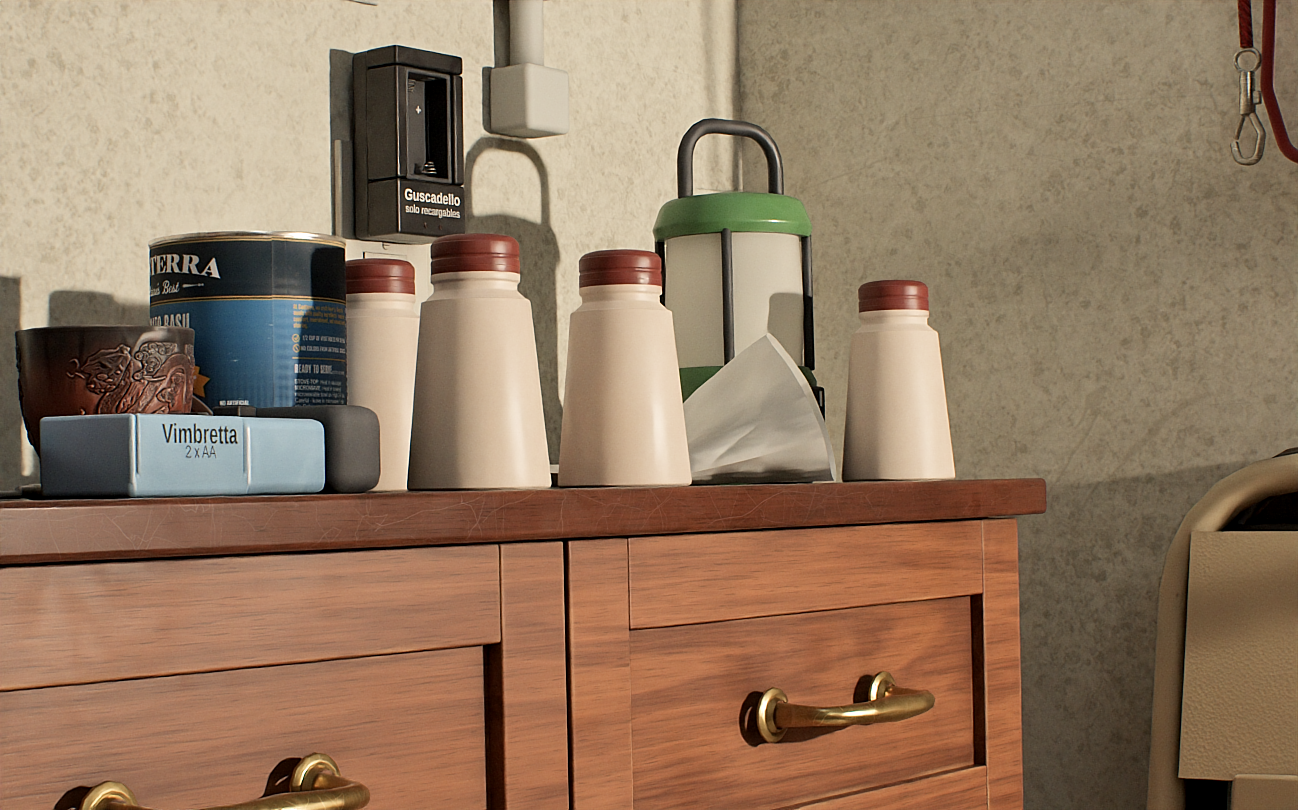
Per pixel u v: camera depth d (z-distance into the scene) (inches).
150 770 30.56
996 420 57.24
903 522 46.38
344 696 33.51
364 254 50.25
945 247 58.23
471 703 35.68
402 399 41.20
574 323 41.15
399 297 41.61
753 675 41.70
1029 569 56.60
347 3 50.47
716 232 49.64
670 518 38.62
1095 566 55.47
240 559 31.61
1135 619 54.78
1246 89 52.16
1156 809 50.02
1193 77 54.02
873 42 59.65
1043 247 56.49
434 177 50.15
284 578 32.25
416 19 52.22
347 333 41.28
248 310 37.99
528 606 36.37
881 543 44.76
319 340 38.65
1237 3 53.33
